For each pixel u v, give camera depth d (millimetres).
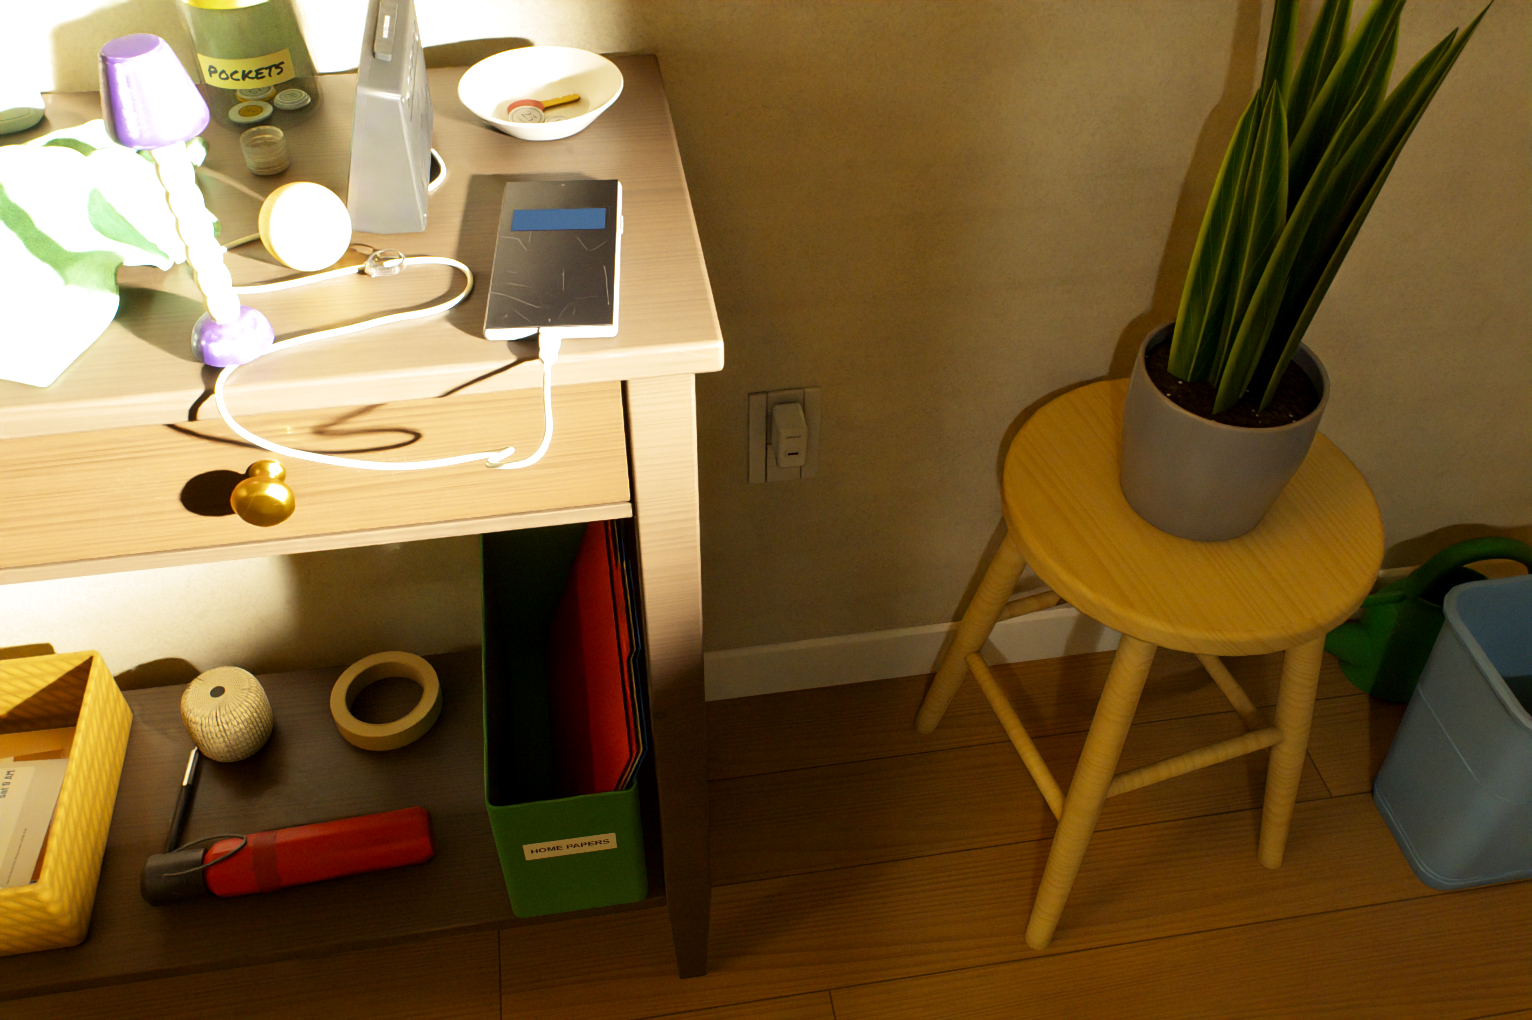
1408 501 1489
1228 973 1299
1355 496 1121
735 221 1082
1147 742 1493
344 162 843
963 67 1018
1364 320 1278
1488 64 1093
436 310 729
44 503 741
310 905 1158
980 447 1315
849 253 1123
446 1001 1271
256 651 1353
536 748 1273
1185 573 1057
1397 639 1473
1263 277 907
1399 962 1309
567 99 883
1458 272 1253
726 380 1200
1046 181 1104
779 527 1350
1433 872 1346
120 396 679
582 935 1321
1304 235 946
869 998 1278
